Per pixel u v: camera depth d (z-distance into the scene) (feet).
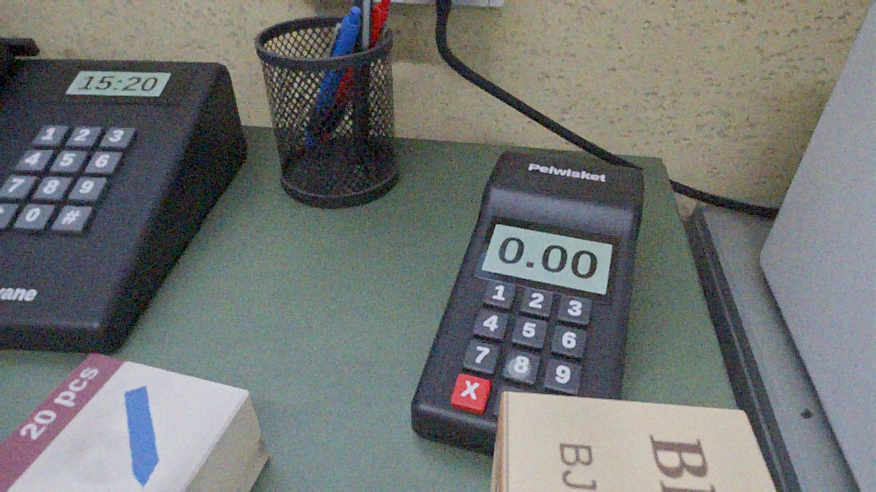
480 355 0.763
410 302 0.983
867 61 0.857
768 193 1.450
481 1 1.157
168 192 1.026
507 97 1.239
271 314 0.961
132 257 0.931
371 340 0.914
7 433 0.780
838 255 0.881
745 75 1.288
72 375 0.684
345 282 1.025
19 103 1.160
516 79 1.383
